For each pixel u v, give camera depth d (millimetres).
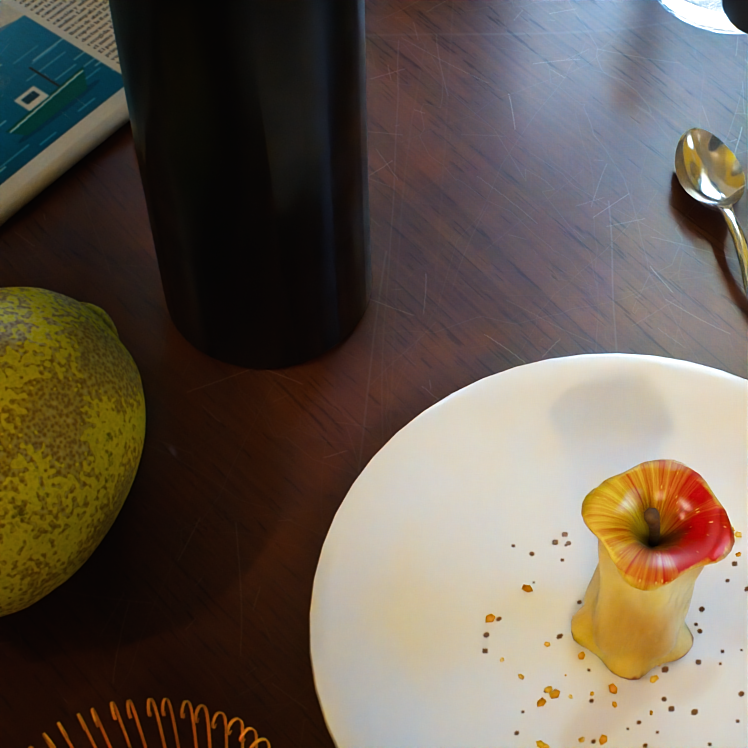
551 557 416
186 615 398
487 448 430
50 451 354
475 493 423
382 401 449
